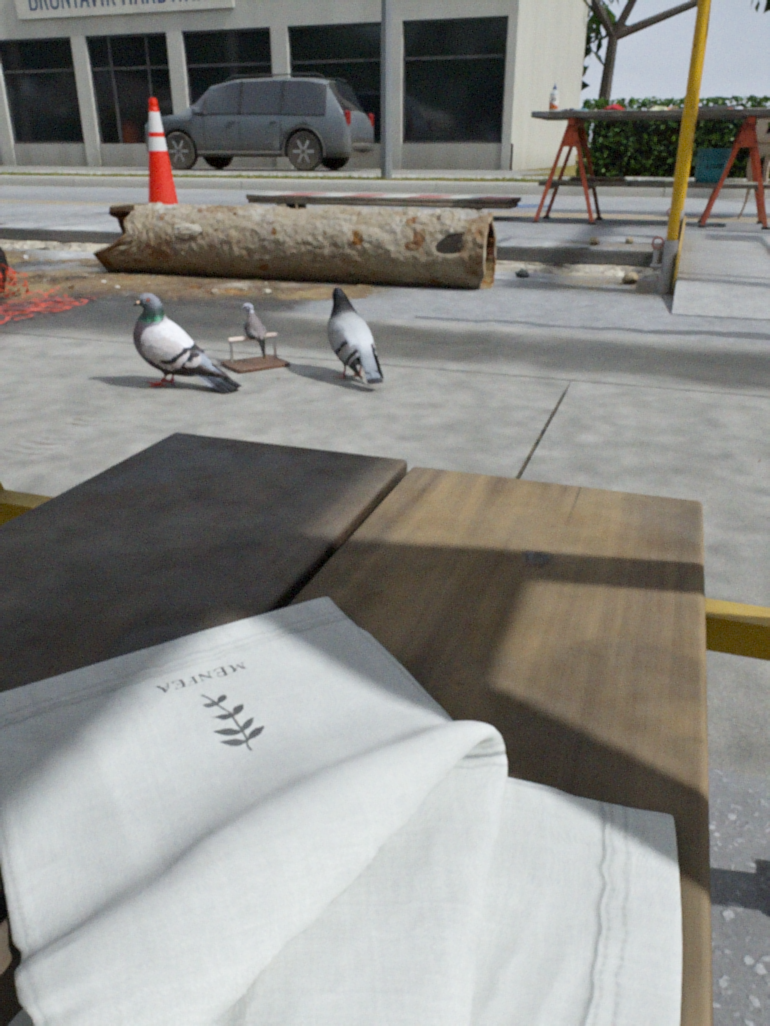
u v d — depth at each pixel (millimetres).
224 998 187
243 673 345
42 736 307
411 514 503
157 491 536
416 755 255
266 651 360
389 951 208
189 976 185
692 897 244
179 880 208
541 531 481
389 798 241
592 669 352
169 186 6929
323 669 348
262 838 219
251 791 263
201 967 187
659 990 215
